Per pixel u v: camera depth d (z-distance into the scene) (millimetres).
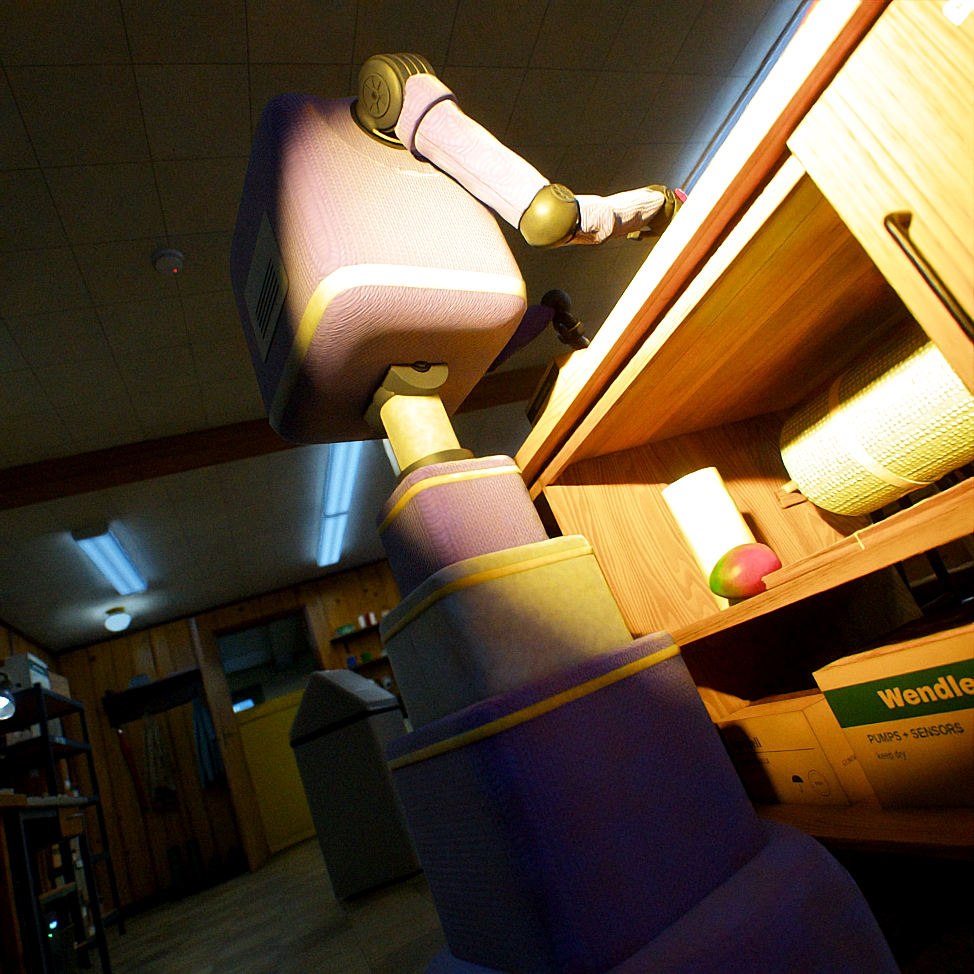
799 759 998
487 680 724
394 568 939
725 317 1005
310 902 2593
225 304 2567
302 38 1741
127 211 2022
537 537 892
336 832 2408
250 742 5872
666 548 1365
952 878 757
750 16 2211
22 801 2106
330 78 1877
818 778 968
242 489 4107
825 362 1416
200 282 2412
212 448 3287
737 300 965
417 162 1004
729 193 708
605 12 2002
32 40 1496
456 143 923
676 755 730
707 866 680
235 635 7327
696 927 602
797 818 968
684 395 1268
